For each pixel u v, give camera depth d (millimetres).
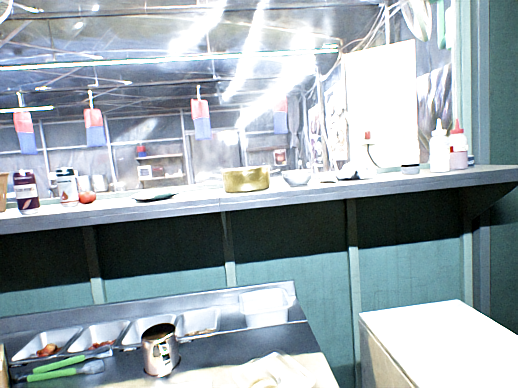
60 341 1053
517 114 1233
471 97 1245
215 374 766
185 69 4420
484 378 605
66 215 842
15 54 3447
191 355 851
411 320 828
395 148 1652
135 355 874
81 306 1098
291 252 1260
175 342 808
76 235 1161
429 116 4133
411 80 1576
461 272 1345
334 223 1268
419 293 1344
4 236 1133
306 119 5264
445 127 3848
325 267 1283
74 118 5807
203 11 2214
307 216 1252
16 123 3865
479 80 1201
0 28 3033
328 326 1313
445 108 3815
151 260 1201
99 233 1169
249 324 986
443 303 902
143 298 1119
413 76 1570
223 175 984
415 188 946
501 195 1124
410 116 1601
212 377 757
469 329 767
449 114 3757
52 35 3211
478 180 966
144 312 1109
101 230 1169
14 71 4065
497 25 1185
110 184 5995
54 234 1151
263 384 599
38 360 891
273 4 2253
